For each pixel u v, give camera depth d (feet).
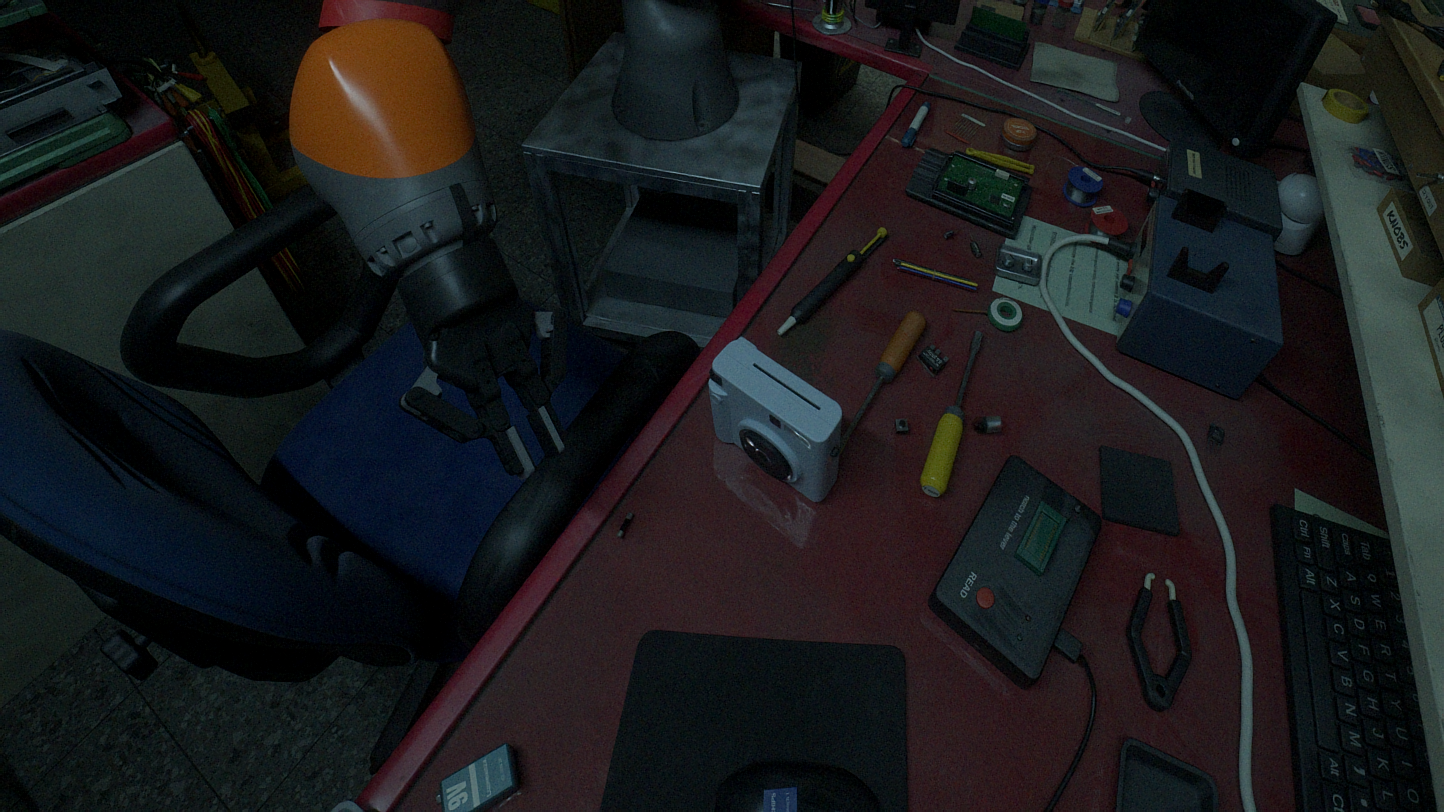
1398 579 1.220
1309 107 2.737
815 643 1.532
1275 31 3.055
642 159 3.551
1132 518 1.872
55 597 2.561
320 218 2.706
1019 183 3.070
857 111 7.571
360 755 2.605
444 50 1.692
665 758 1.298
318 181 1.458
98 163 2.455
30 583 2.457
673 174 3.510
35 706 2.445
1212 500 1.939
